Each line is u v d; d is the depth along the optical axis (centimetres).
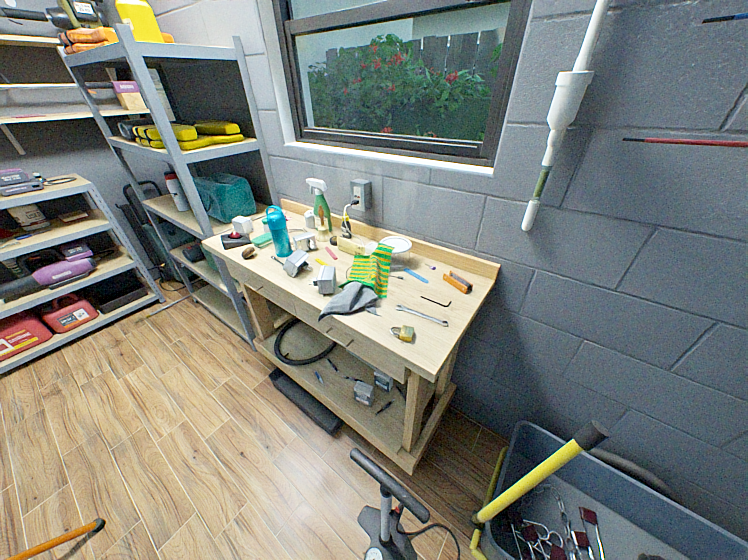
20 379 172.4
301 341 163.3
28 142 175.2
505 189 81.9
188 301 230.5
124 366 178.2
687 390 78.4
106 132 156.3
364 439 138.1
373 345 77.3
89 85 177.8
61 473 129.7
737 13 47.0
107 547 108.5
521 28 68.9
